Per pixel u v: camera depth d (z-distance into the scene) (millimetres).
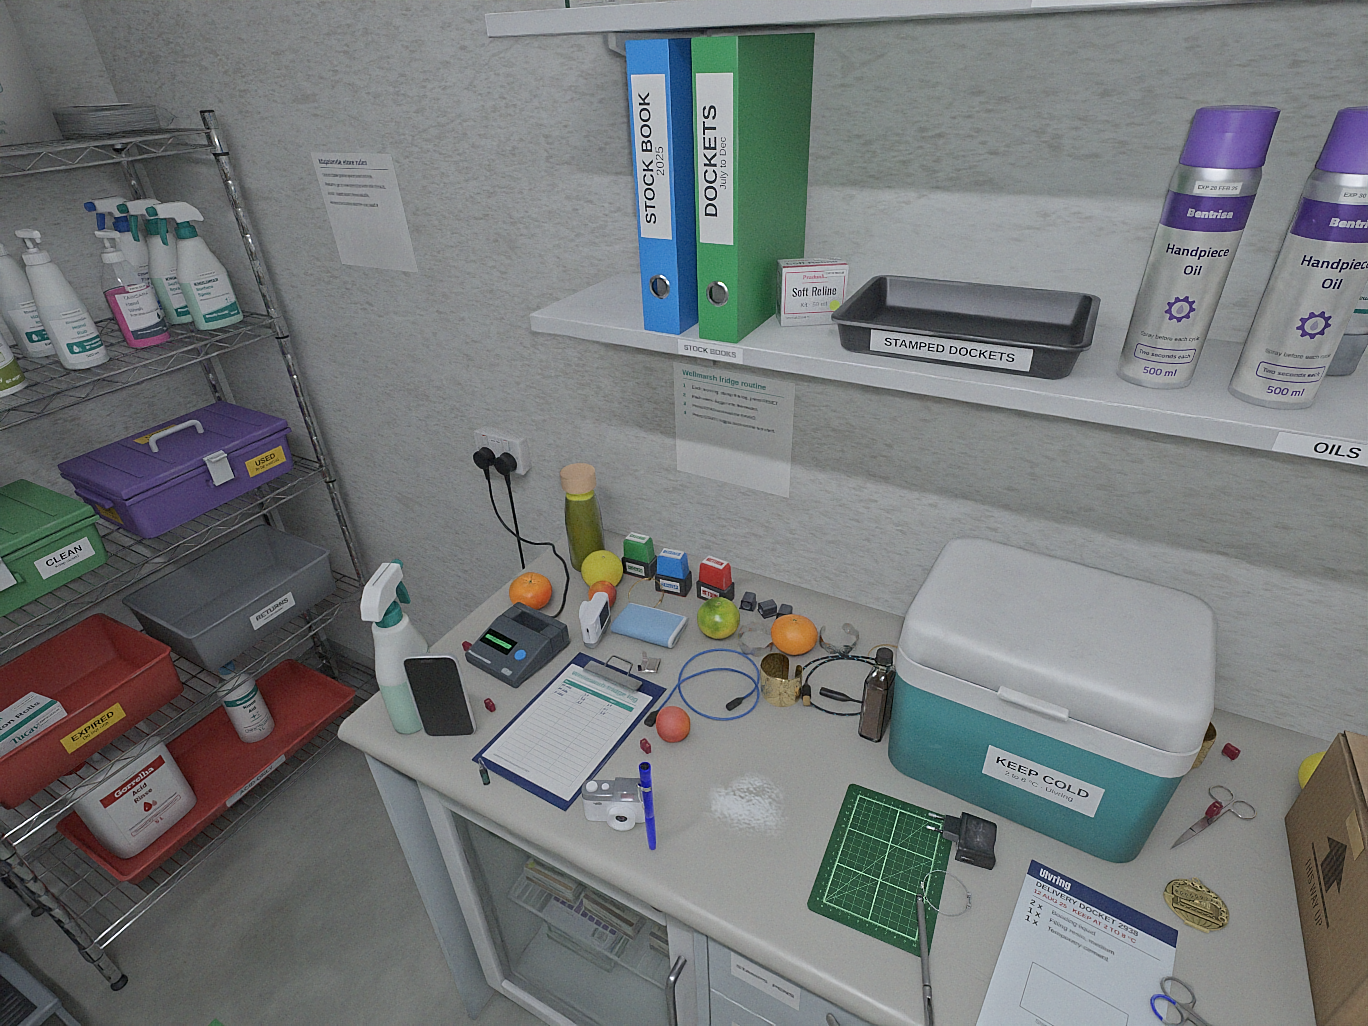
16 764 1390
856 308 862
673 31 876
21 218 1478
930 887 836
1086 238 845
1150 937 783
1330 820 781
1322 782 819
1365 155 566
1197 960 764
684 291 880
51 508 1399
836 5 644
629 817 894
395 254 1391
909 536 1148
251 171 1475
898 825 903
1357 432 627
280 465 1726
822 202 968
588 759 1001
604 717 1062
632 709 1073
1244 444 655
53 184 1509
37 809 1753
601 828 917
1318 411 662
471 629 1240
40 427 1585
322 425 1792
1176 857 859
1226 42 712
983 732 856
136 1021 1569
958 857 861
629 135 1052
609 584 1259
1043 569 916
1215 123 606
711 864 872
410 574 1930
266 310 1676
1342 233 591
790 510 1235
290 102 1335
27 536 1326
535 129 1121
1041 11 652
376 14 1158
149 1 1384
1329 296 614
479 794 967
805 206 956
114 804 1639
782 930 805
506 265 1275
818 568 1266
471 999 1517
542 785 968
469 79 1134
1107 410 696
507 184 1193
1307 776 897
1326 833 782
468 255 1306
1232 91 727
